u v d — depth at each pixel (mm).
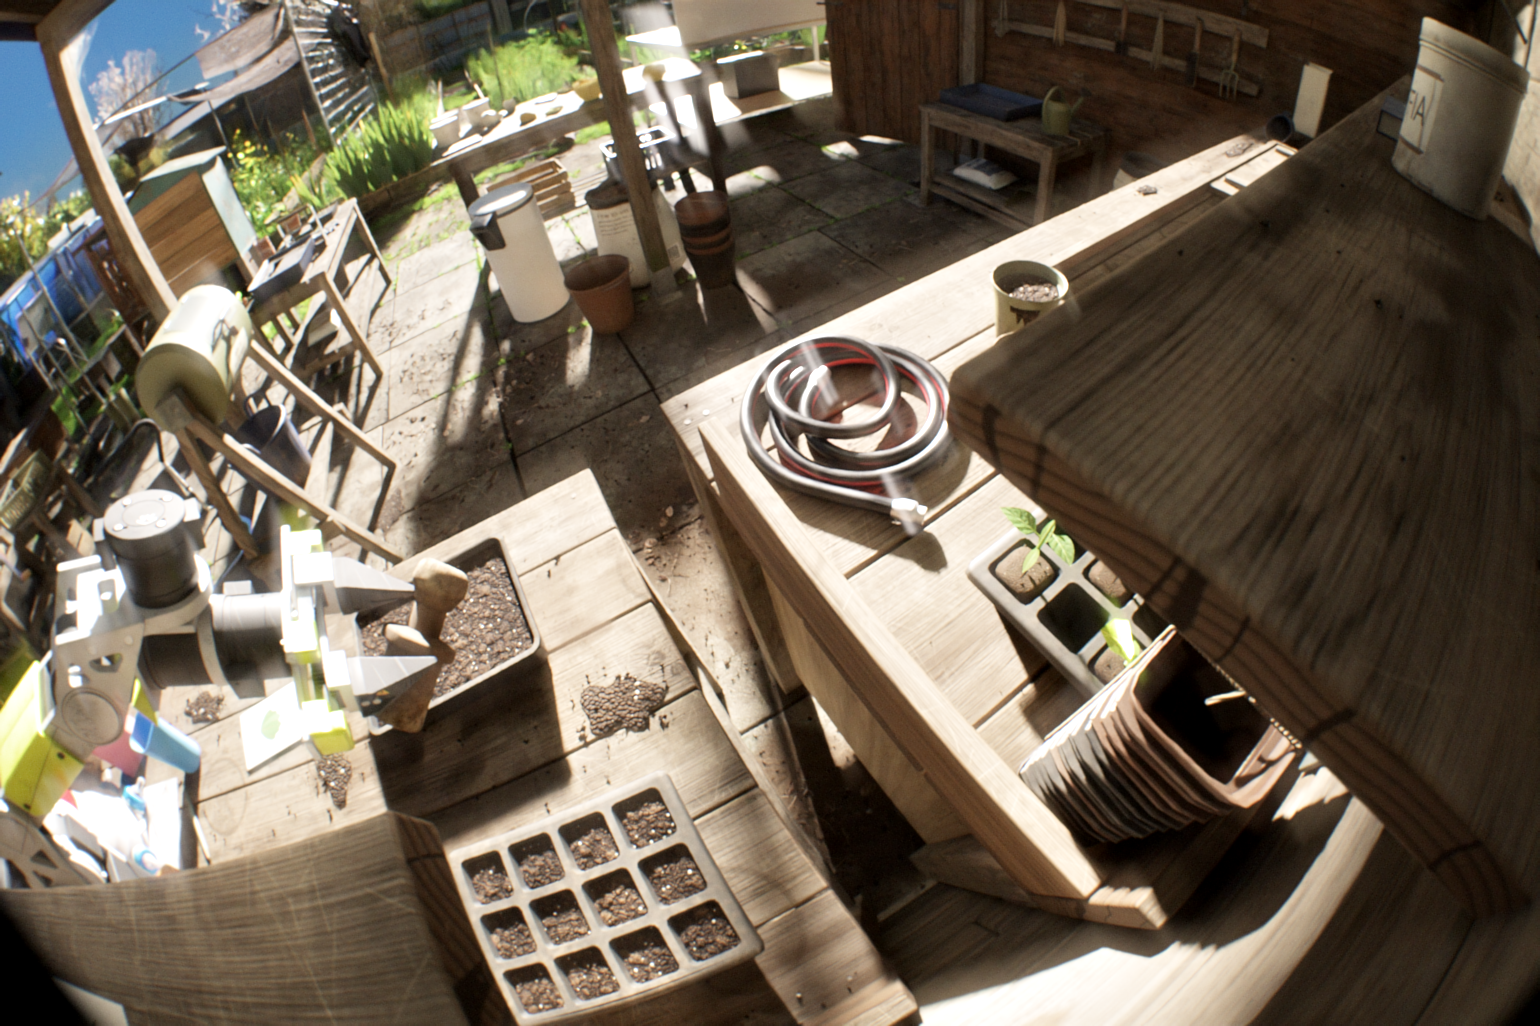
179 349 873
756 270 2594
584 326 2408
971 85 2662
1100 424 111
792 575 401
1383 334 119
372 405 2153
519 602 531
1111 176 2414
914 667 304
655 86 2622
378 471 1839
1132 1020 92
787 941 311
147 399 838
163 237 1833
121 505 154
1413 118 198
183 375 898
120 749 277
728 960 271
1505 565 57
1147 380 118
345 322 2092
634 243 2417
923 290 780
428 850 89
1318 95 1236
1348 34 1143
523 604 520
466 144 2317
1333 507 84
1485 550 62
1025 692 374
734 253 2474
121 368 2940
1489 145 149
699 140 3780
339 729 198
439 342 2463
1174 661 207
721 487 502
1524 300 121
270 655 207
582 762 439
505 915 289
